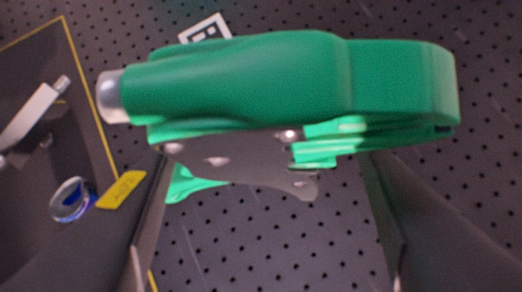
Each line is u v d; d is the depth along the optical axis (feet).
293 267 1.781
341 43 0.293
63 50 2.435
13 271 1.949
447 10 2.169
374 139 0.371
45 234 1.998
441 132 0.364
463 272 0.297
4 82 2.405
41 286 0.296
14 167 2.171
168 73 0.291
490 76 1.990
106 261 0.316
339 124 0.327
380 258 1.744
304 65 0.282
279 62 0.283
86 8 2.549
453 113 0.312
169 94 0.290
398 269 0.339
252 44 0.290
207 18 2.390
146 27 2.421
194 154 0.368
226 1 2.410
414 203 0.364
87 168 2.105
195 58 0.293
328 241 1.801
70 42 2.451
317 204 1.871
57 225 2.007
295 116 0.283
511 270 0.298
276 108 0.282
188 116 0.295
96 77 2.332
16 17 2.607
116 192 0.386
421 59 0.301
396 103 0.293
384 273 1.719
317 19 2.267
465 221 0.344
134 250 0.334
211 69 0.287
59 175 2.113
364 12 2.240
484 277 0.293
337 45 0.290
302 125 0.289
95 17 2.510
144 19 2.447
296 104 0.281
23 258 1.967
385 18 2.205
